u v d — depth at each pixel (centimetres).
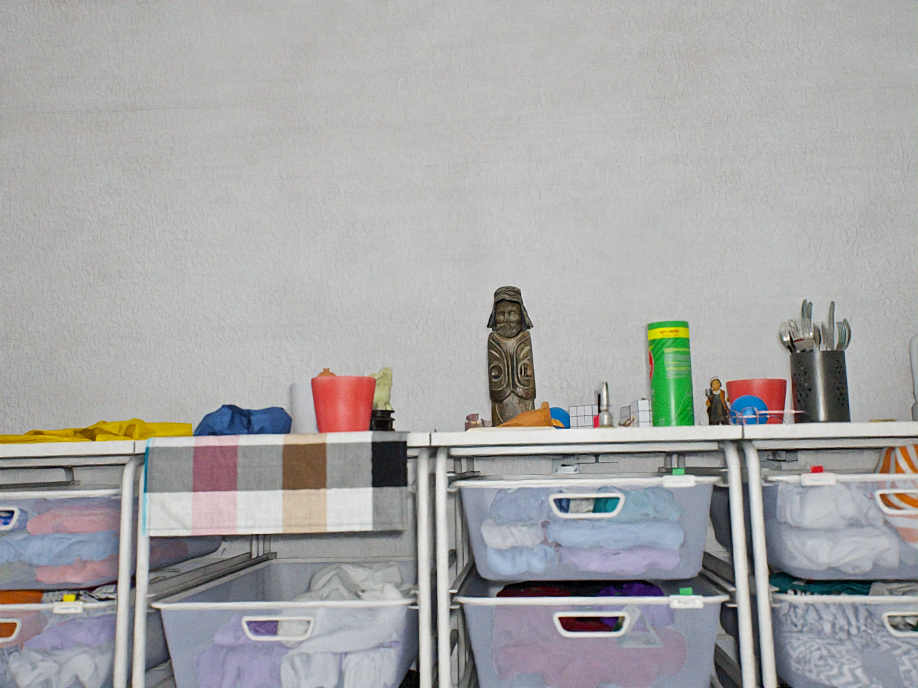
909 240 191.3
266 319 201.4
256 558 168.7
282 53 209.9
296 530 120.7
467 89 204.7
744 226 194.8
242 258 203.9
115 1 215.4
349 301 200.3
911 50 196.8
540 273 197.3
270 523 121.4
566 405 192.9
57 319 205.8
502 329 163.8
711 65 200.4
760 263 193.4
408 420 195.5
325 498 121.0
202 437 124.7
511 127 202.5
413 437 122.0
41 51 215.3
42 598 147.9
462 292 198.3
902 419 186.4
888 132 194.8
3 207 210.7
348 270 201.3
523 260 198.1
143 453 129.5
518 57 204.7
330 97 207.4
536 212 199.3
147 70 212.3
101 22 215.0
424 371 196.6
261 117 208.2
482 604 118.5
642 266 195.5
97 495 124.6
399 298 199.4
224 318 202.3
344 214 203.2
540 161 200.8
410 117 205.0
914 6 198.1
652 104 200.3
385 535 192.5
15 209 210.4
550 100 202.6
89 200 209.1
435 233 200.7
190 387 200.8
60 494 124.1
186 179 207.7
